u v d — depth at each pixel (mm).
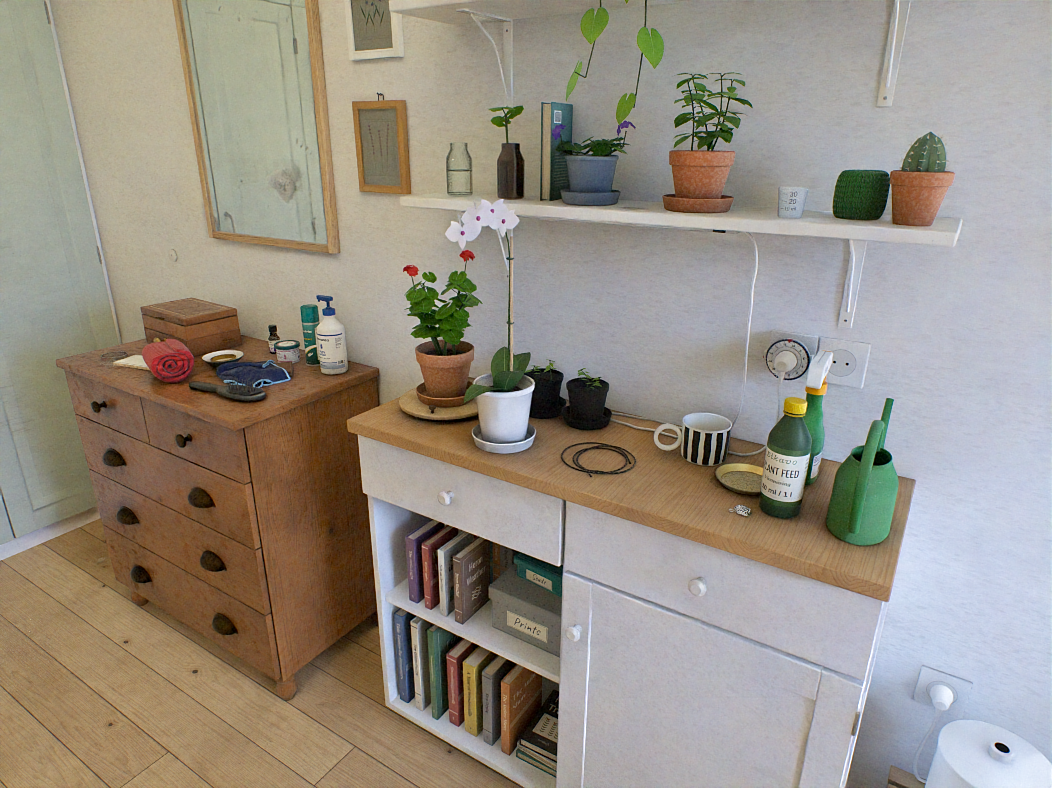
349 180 1751
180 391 1692
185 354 1736
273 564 1706
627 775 1344
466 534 1584
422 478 1409
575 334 1514
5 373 2337
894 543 1019
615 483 1192
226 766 1675
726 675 1144
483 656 1628
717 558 1081
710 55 1193
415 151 1608
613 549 1190
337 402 1781
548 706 1682
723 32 1171
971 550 1198
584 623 1280
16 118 2219
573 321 1507
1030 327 1057
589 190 1237
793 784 1135
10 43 2167
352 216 1782
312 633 1873
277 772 1659
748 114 1188
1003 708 1247
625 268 1401
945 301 1109
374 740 1749
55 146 2326
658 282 1371
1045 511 1119
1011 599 1186
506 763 1596
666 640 1185
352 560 1952
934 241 924
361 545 1972
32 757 1697
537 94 1394
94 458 2008
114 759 1692
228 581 1773
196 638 2101
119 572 2161
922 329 1139
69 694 1888
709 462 1249
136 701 1866
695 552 1100
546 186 1317
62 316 2449
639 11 1237
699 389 1390
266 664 1794
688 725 1221
